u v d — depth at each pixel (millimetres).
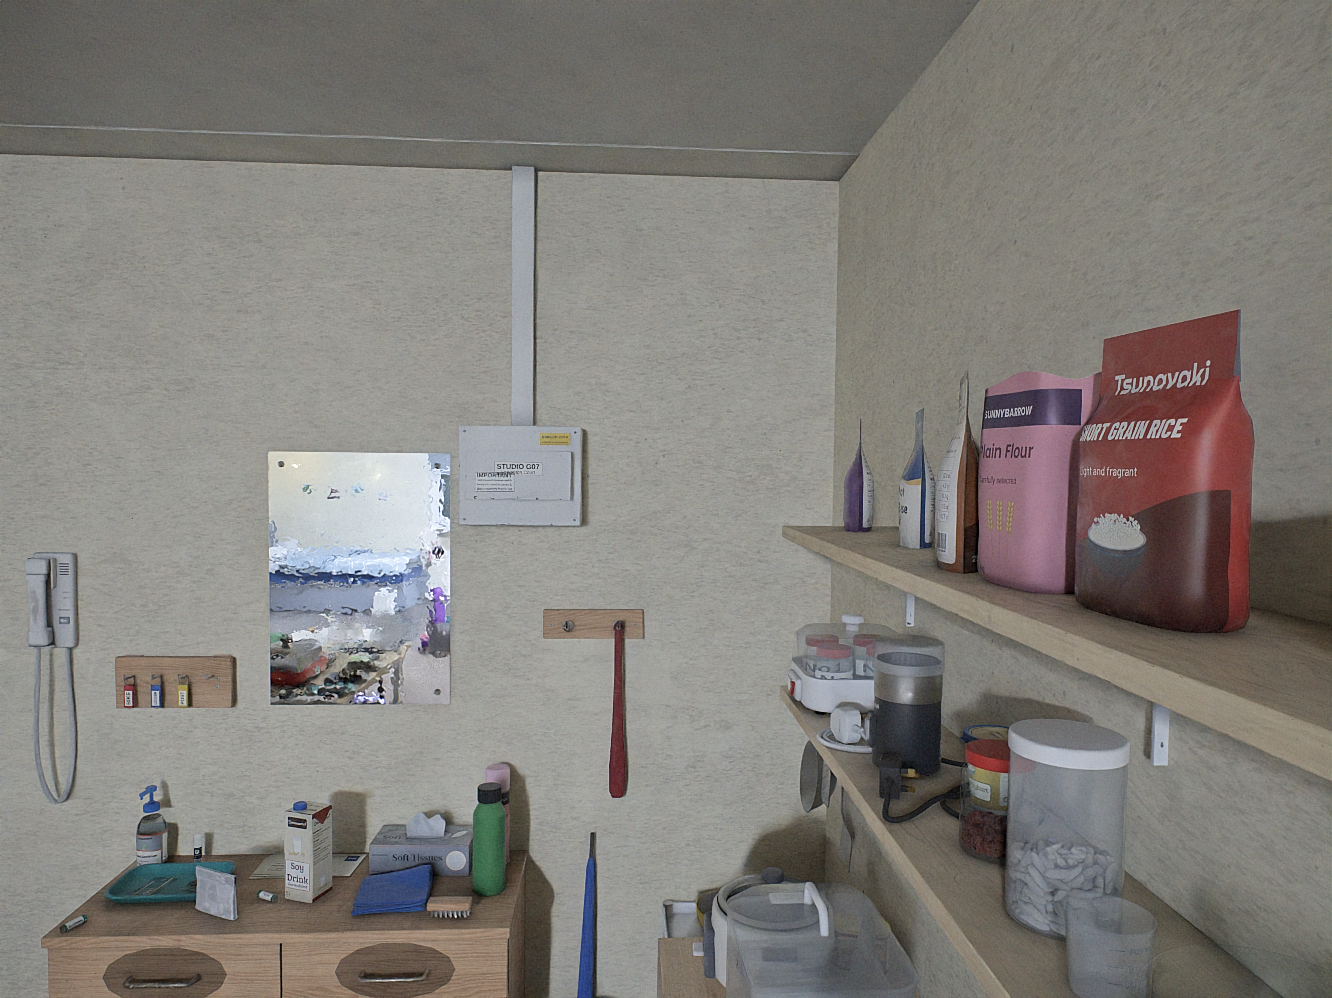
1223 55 785
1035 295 1133
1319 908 670
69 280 2048
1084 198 1016
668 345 2140
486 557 2136
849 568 2020
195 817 2121
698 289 2139
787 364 2160
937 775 1196
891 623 1710
